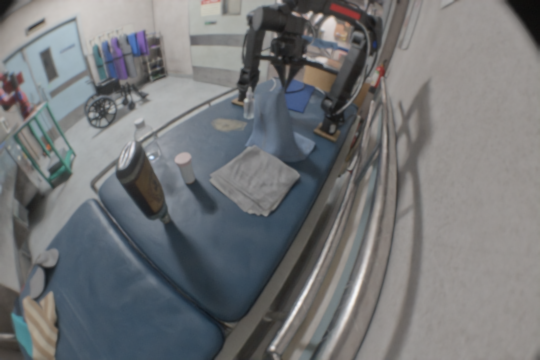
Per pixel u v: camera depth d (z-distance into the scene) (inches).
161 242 13.83
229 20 66.43
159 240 13.90
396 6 27.56
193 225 15.02
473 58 2.96
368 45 12.04
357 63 14.60
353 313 3.01
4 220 12.05
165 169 18.42
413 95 14.94
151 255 13.16
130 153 8.60
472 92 3.94
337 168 25.22
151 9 69.70
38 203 43.96
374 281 3.37
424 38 11.55
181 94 97.35
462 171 4.95
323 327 10.41
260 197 16.56
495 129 2.58
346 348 2.56
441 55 7.29
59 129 46.21
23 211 22.38
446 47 6.06
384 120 8.63
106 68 76.31
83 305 9.27
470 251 3.30
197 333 10.26
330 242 9.49
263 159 19.33
